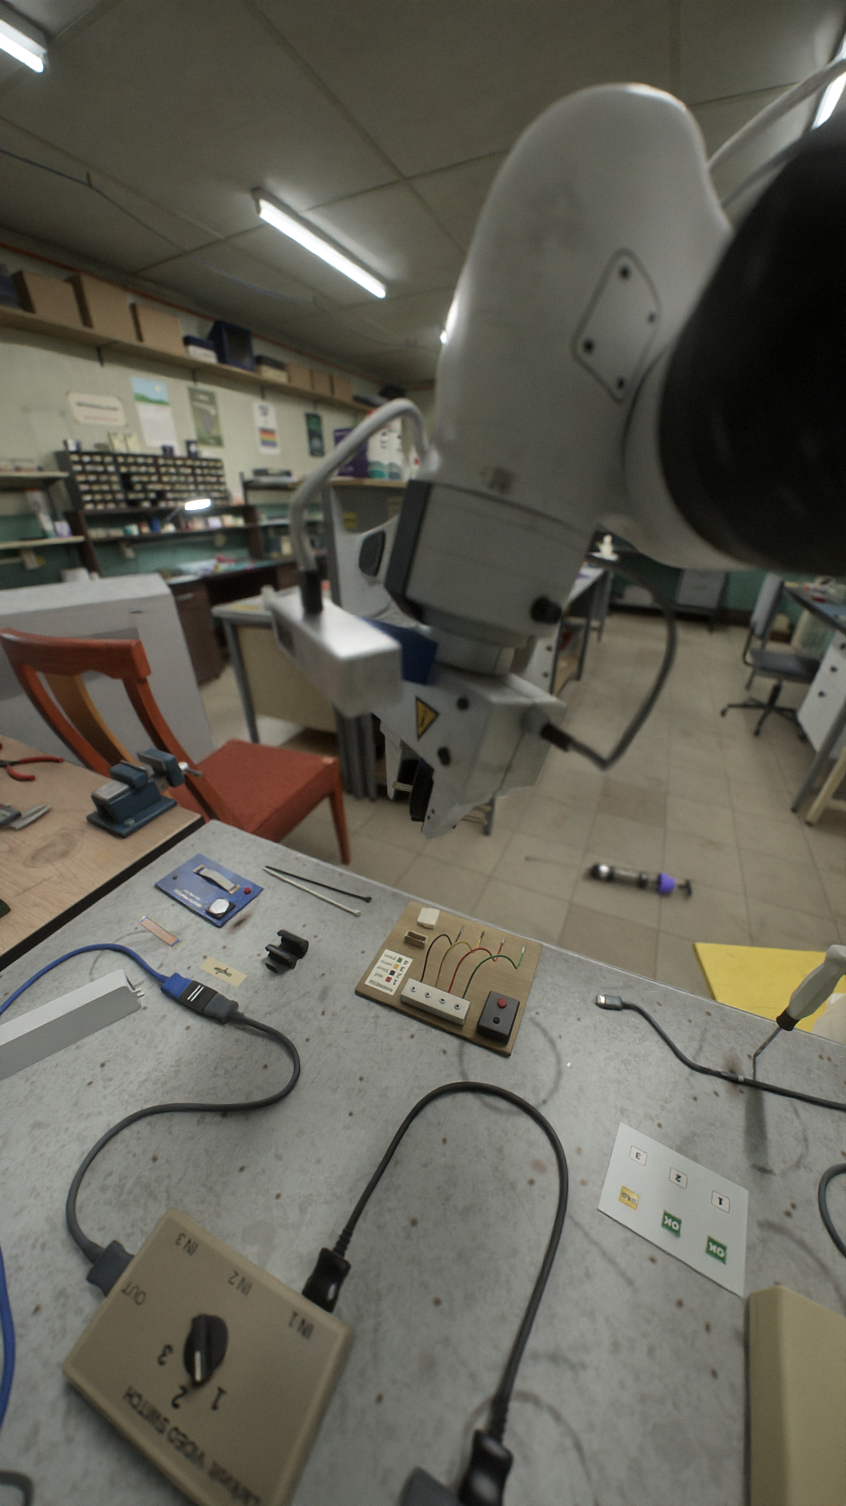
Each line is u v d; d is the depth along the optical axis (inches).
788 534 4.14
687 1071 13.46
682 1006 15.33
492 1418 7.79
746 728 108.34
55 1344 8.36
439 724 8.38
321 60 50.79
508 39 48.04
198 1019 14.76
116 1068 13.26
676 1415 7.76
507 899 61.04
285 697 78.12
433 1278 9.55
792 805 78.20
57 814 24.37
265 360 134.98
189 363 118.05
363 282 104.37
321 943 17.58
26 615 49.42
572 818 76.49
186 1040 14.13
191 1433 6.88
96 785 26.95
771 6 42.32
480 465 6.38
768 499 3.98
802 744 101.59
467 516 6.66
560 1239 10.14
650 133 4.64
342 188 75.16
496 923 57.56
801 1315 7.86
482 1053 14.05
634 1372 8.27
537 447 6.23
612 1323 8.89
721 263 3.49
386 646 6.24
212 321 125.09
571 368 5.65
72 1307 8.85
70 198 73.73
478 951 17.14
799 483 3.72
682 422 4.16
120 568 122.82
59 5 42.37
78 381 100.70
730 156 7.50
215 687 127.61
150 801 24.41
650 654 159.96
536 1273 9.62
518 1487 7.09
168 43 47.64
